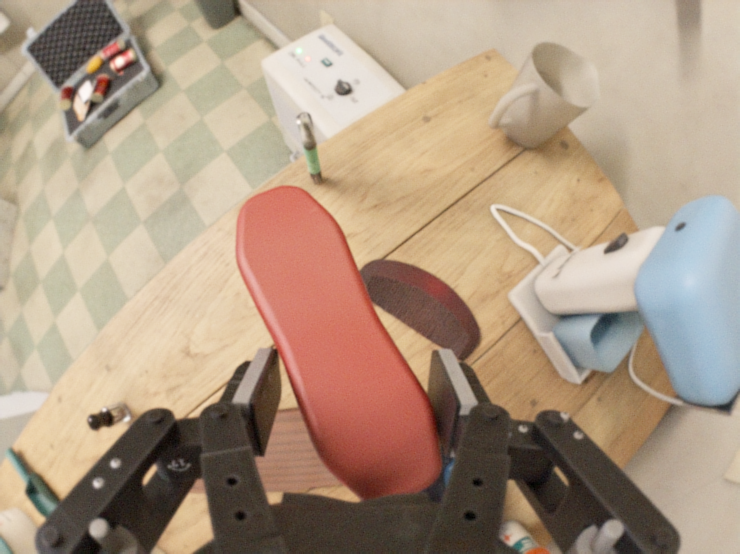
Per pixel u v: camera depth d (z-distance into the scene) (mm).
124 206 1239
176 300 356
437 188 387
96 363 341
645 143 390
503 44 498
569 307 308
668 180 389
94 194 1232
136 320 351
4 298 1139
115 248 1221
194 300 358
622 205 406
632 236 226
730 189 282
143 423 76
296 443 333
